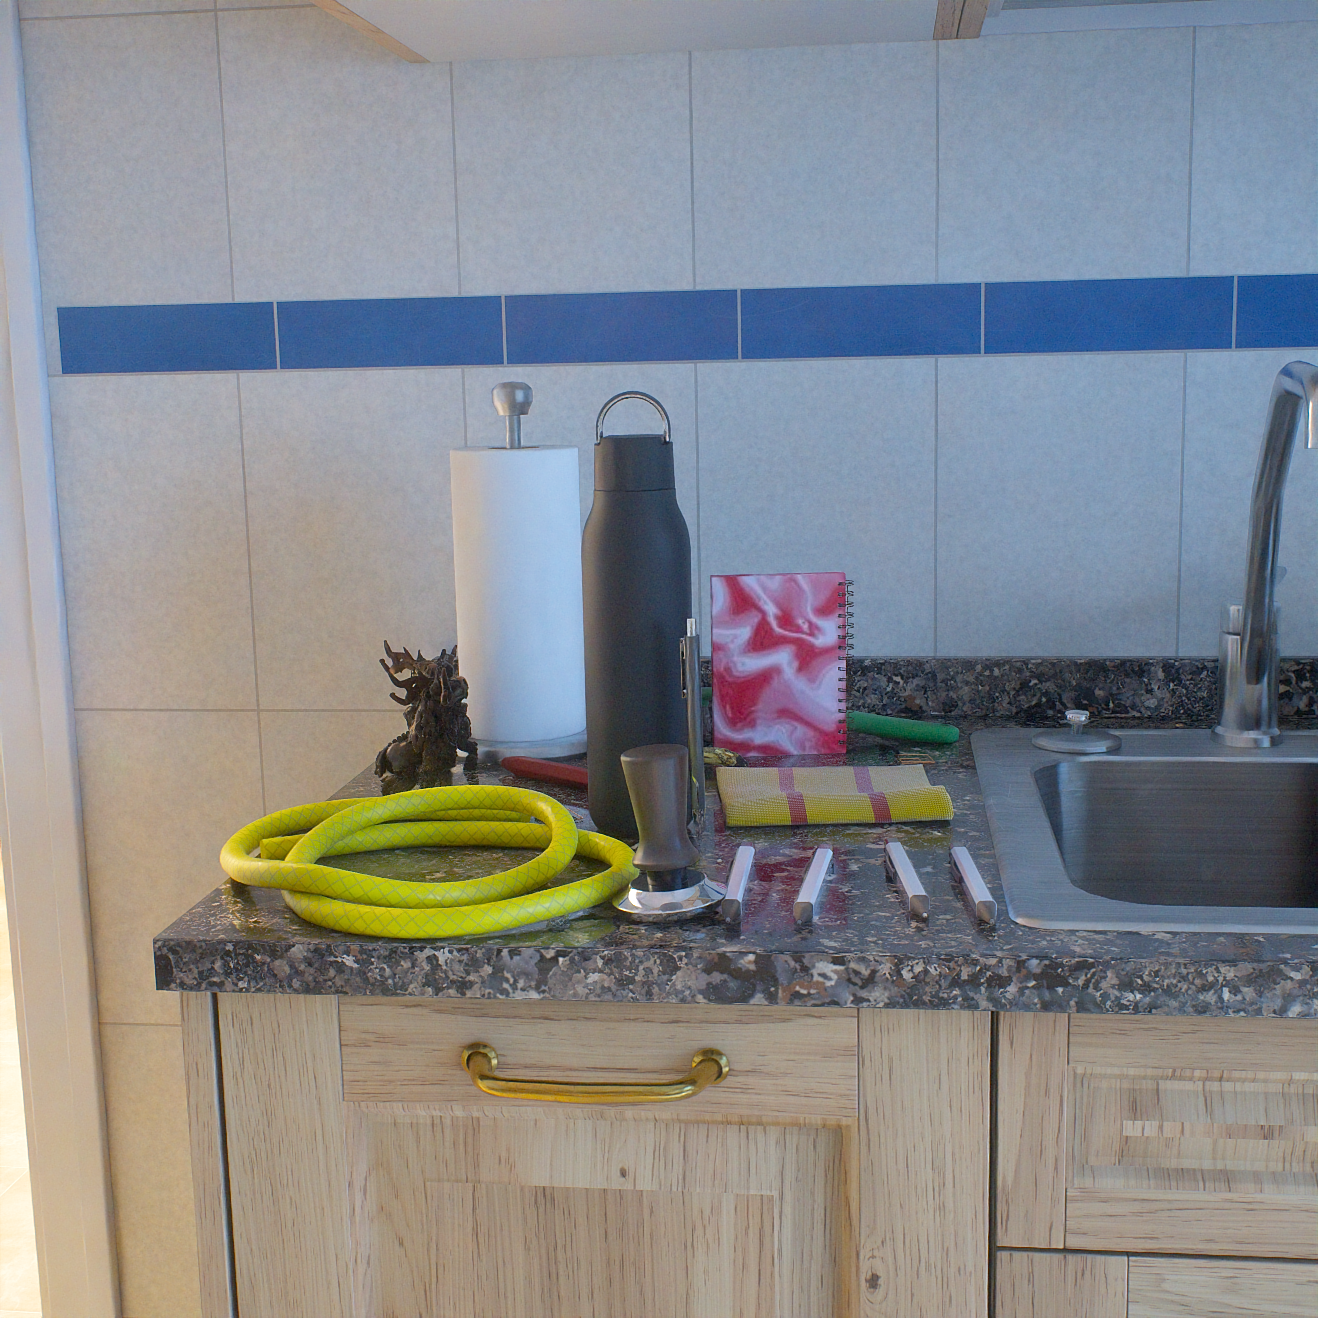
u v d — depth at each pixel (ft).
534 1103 3.197
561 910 3.152
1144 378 4.721
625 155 4.790
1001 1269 3.139
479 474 4.392
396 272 4.921
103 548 5.165
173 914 5.334
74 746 5.256
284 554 5.100
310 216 4.925
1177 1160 3.092
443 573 5.051
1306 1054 3.006
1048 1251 3.131
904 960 2.963
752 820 3.760
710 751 4.278
